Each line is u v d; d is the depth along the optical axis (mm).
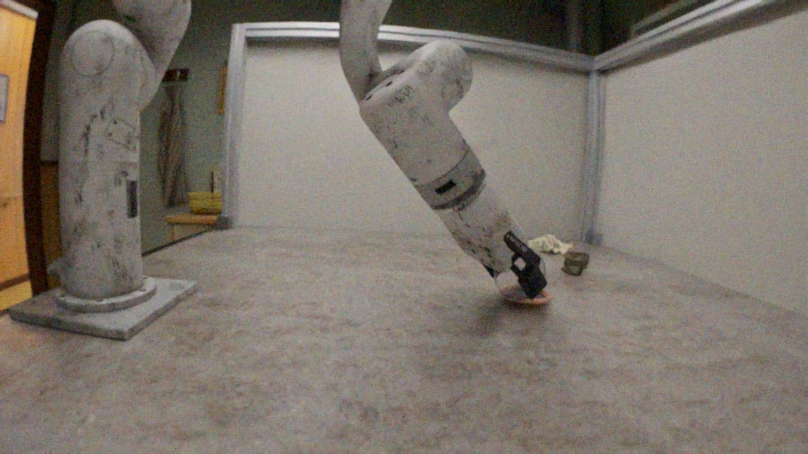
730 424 199
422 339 373
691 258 689
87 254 323
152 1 324
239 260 645
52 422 169
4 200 2276
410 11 1757
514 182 1086
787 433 170
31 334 267
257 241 831
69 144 303
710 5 542
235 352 312
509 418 240
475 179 389
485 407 254
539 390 276
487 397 268
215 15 1678
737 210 565
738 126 553
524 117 1061
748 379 256
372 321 414
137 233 378
